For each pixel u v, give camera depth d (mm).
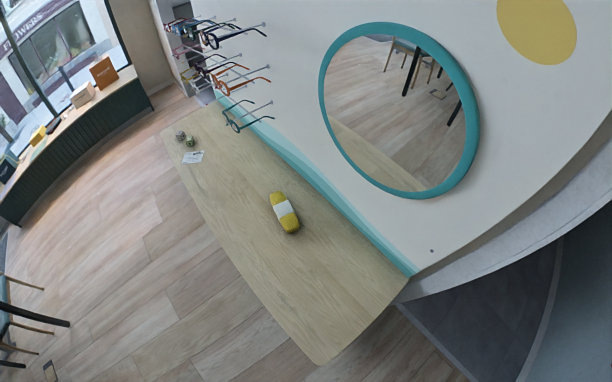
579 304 483
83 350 718
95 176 1458
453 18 162
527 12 82
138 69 1787
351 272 631
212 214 737
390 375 785
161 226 1210
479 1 120
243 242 684
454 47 189
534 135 160
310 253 665
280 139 776
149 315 921
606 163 78
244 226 713
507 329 803
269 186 797
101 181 1421
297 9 336
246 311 973
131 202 1304
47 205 1292
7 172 880
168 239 1165
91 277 991
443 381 723
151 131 1720
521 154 189
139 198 1322
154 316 921
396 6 207
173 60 1612
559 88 101
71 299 882
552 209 183
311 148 644
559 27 59
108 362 724
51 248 1060
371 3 230
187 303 977
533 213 219
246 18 466
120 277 1017
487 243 333
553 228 189
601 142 80
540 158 165
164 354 818
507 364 679
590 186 111
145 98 1731
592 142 95
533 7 71
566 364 319
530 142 170
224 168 846
